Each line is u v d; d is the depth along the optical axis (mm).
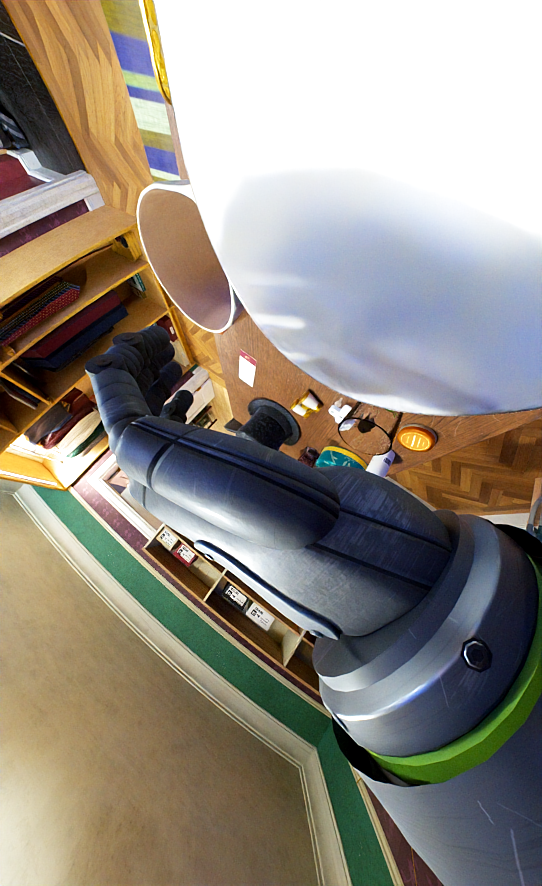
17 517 1915
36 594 1421
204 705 1574
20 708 842
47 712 898
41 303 1379
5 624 1096
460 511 1938
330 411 536
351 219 55
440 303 58
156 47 117
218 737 1384
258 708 1744
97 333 1651
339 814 1162
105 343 1924
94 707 1063
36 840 631
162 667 1658
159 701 1367
